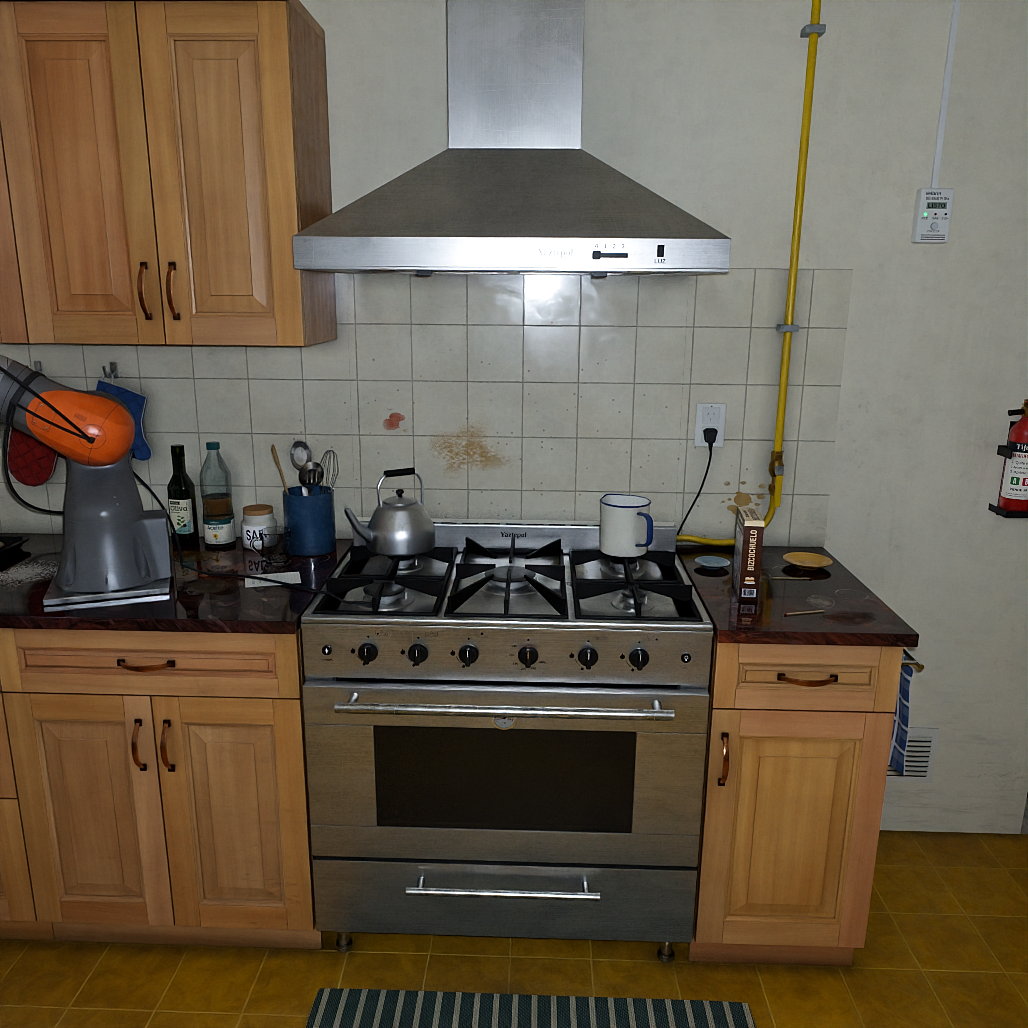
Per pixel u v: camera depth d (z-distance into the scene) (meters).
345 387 2.358
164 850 2.030
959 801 2.613
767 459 2.367
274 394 2.369
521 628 1.867
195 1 1.827
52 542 2.411
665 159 2.189
